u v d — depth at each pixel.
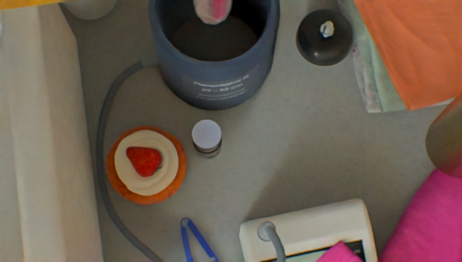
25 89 0.596
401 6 0.823
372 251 0.718
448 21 0.819
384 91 0.797
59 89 0.659
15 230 0.606
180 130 0.805
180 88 0.768
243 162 0.797
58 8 0.724
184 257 0.774
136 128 0.754
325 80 0.817
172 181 0.740
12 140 0.623
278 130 0.805
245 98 0.797
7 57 0.603
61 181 0.602
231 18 0.834
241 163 0.797
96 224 0.753
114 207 0.786
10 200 0.611
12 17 0.610
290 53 0.824
